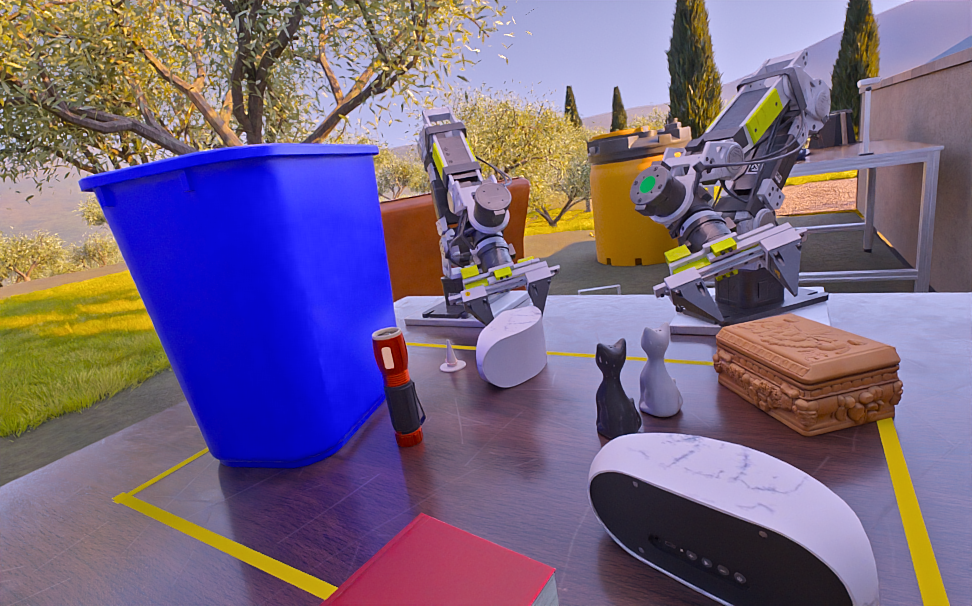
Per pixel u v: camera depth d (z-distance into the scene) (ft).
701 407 1.967
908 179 11.465
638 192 2.339
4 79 12.064
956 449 1.501
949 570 1.127
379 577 1.191
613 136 15.541
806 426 1.672
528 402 2.249
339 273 2.113
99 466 2.339
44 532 1.879
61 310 24.628
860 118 17.677
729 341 1.991
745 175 2.706
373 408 2.407
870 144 10.646
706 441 1.306
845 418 1.667
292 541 1.595
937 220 9.458
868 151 9.161
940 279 9.294
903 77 11.585
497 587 1.106
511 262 2.800
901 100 12.076
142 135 15.347
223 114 17.093
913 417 1.685
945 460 1.464
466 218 2.964
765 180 2.568
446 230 3.581
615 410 1.816
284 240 1.786
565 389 2.314
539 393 2.318
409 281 8.983
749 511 1.045
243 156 1.615
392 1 12.630
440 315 3.616
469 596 1.095
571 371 2.494
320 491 1.840
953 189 8.621
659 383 1.921
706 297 2.133
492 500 1.628
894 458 1.506
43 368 14.032
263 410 1.929
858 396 1.652
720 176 2.350
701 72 44.152
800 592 0.998
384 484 1.816
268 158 1.708
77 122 13.616
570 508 1.530
